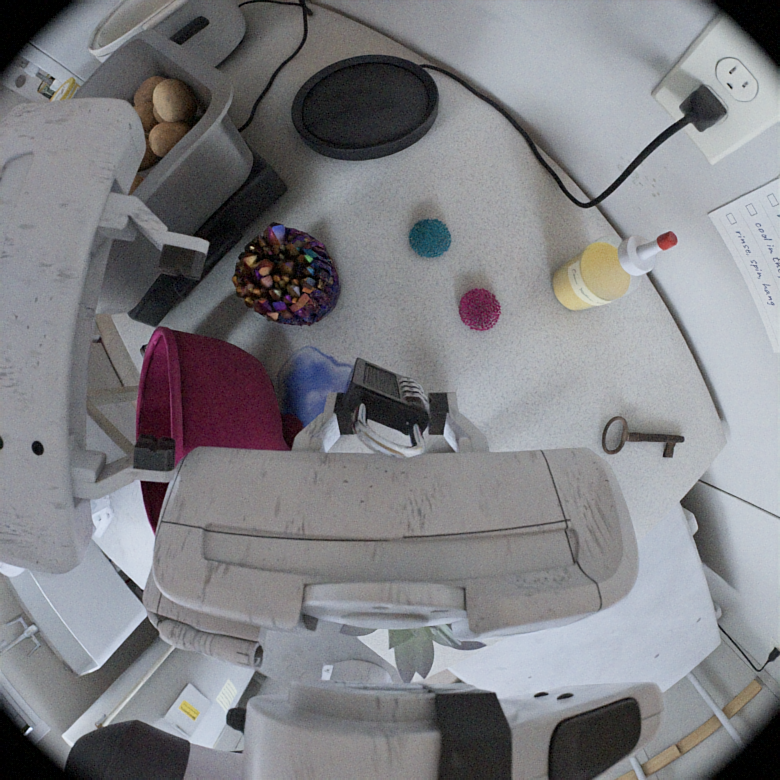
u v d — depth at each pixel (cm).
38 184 5.6
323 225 33.2
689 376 30.9
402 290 33.1
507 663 40.9
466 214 31.9
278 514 11.5
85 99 5.5
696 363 32.8
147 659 79.5
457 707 5.6
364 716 5.7
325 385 34.5
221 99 15.3
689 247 23.3
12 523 6.7
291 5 30.2
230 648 8.5
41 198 5.9
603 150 24.6
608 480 11.6
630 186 25.2
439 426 17.1
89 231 7.6
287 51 31.4
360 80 29.8
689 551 37.1
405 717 5.7
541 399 32.8
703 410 30.9
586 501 11.3
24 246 6.0
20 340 6.6
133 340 36.3
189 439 17.0
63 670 56.3
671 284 29.4
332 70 29.7
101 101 5.9
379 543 11.0
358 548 10.8
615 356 31.7
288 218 33.5
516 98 28.1
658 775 26.6
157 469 11.2
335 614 9.9
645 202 24.9
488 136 30.8
